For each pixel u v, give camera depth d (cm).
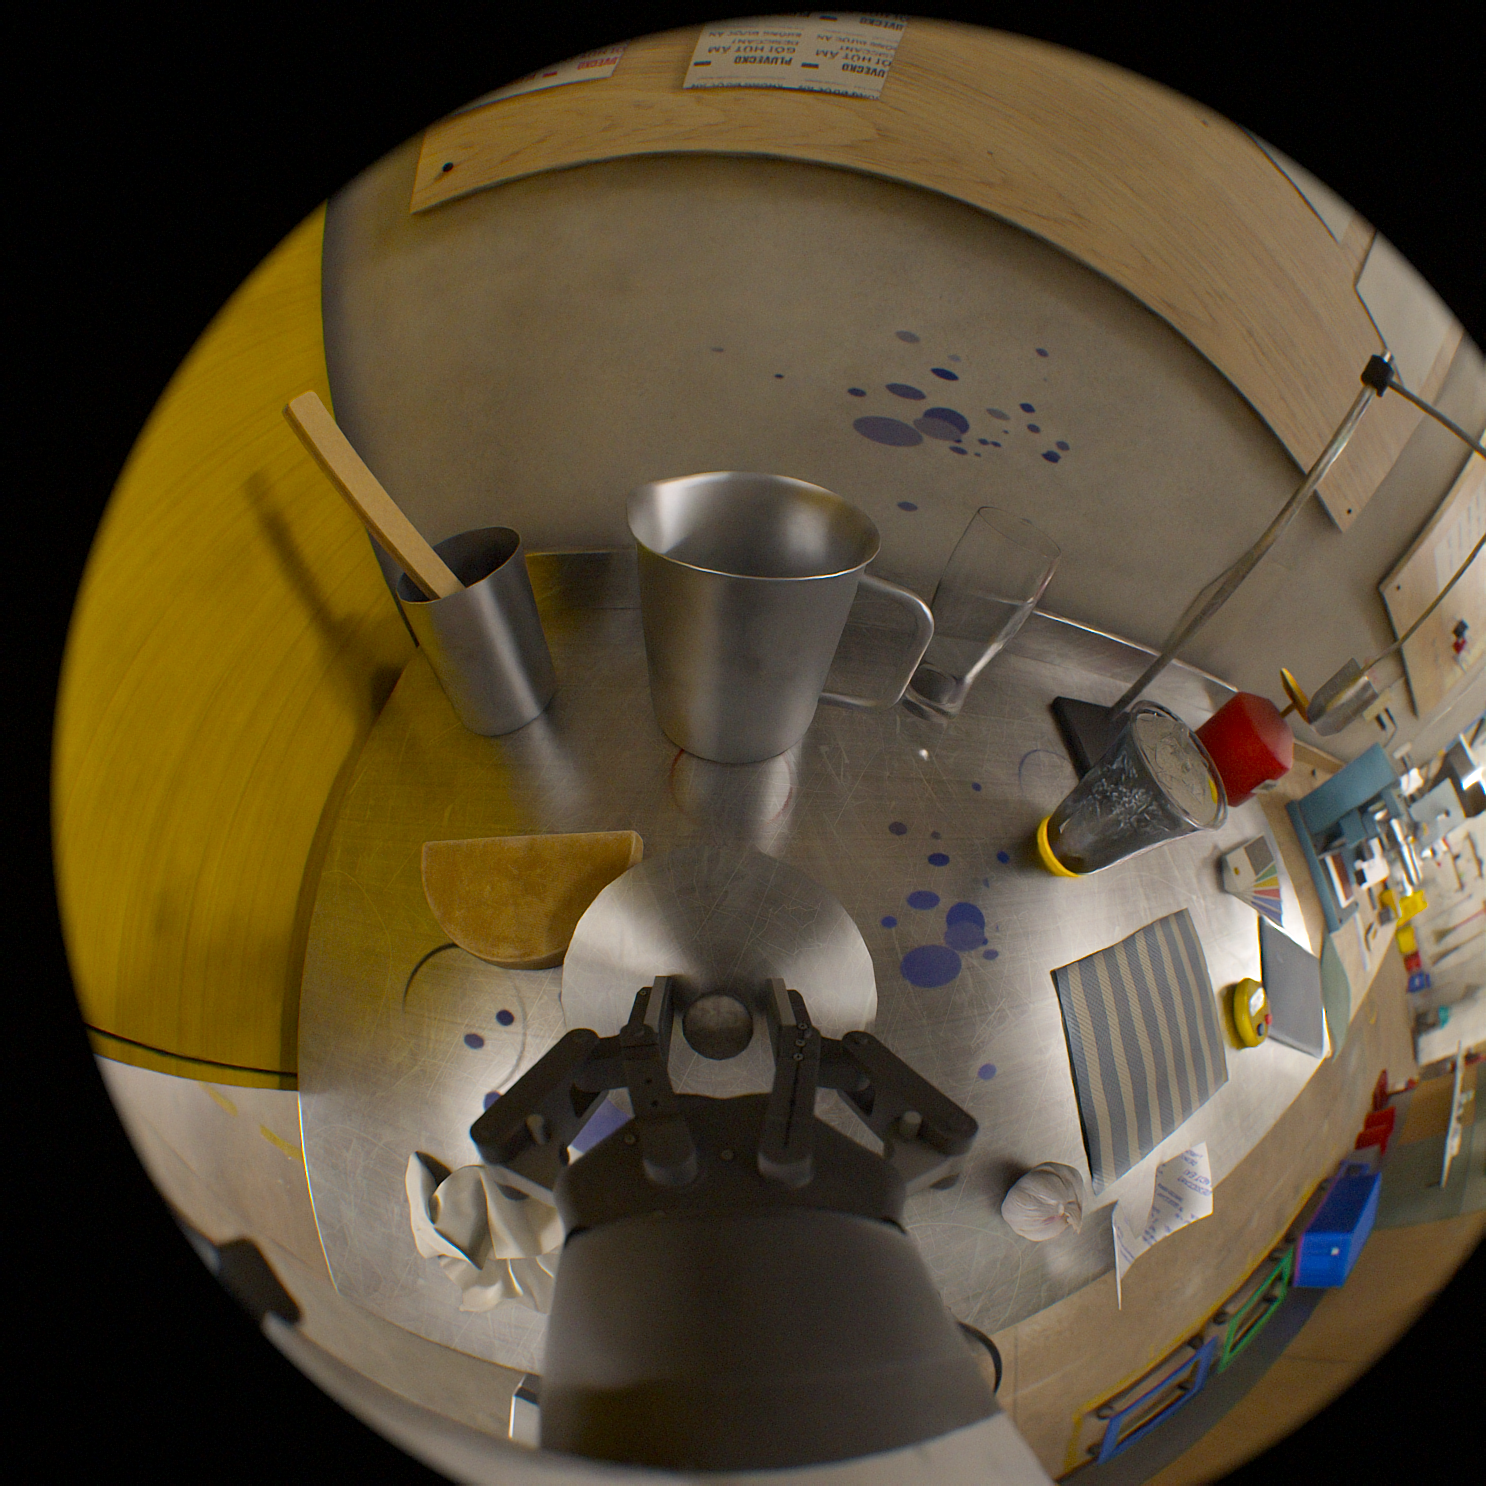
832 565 25.7
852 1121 19.5
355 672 22.4
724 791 27.7
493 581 17.4
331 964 14.2
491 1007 17.5
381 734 22.4
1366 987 44.0
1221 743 41.0
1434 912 191.8
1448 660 34.9
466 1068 15.3
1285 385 12.8
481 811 22.6
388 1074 13.0
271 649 12.1
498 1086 15.5
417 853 19.8
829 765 30.7
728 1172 7.6
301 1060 10.0
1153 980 27.7
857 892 26.5
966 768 33.7
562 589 30.8
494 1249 8.9
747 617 18.5
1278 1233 63.7
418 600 18.0
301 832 17.0
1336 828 55.9
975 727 36.4
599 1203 5.9
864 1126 19.5
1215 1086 23.5
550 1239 10.4
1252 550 21.7
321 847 19.3
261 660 11.3
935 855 29.0
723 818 26.8
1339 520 22.4
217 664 7.2
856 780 30.6
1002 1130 20.5
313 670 17.1
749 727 25.6
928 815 30.6
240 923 9.5
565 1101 9.2
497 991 18.0
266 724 12.7
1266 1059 25.9
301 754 16.8
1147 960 28.5
